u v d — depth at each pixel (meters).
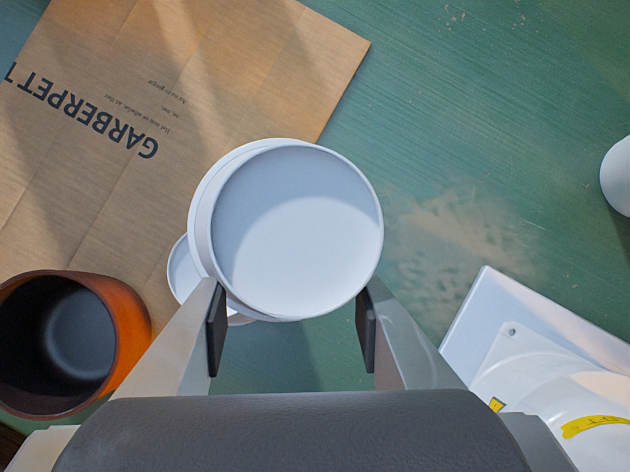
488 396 0.352
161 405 0.052
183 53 0.405
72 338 0.382
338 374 0.399
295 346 0.400
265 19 0.407
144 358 0.131
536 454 0.075
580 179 0.410
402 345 0.138
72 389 0.368
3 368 0.336
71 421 0.394
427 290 0.404
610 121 0.412
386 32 0.413
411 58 0.412
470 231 0.406
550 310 0.394
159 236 0.398
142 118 0.402
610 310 0.405
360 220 0.166
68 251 0.396
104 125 0.401
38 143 0.399
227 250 0.162
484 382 0.375
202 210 0.196
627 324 0.405
